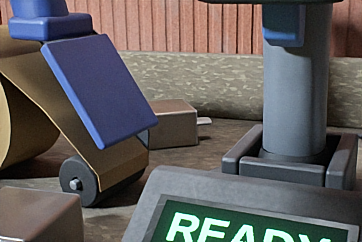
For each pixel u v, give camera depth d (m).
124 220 0.288
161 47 0.531
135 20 0.533
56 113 0.303
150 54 0.488
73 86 0.281
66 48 0.291
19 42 0.342
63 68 0.282
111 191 0.305
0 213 0.234
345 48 0.473
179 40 0.523
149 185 0.221
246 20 0.494
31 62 0.333
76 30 0.314
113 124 0.289
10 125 0.319
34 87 0.312
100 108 0.288
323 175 0.233
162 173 0.224
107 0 0.537
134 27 0.535
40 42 0.358
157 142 0.399
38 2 0.297
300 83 0.237
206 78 0.476
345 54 0.474
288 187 0.205
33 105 0.332
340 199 0.195
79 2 0.549
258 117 0.469
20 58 0.331
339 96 0.440
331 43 0.476
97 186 0.292
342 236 0.184
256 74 0.459
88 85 0.290
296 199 0.199
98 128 0.279
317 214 0.193
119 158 0.308
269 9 0.211
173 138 0.402
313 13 0.224
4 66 0.316
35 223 0.224
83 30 0.319
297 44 0.220
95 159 0.296
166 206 0.211
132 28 0.536
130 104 0.308
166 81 0.490
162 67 0.487
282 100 0.243
